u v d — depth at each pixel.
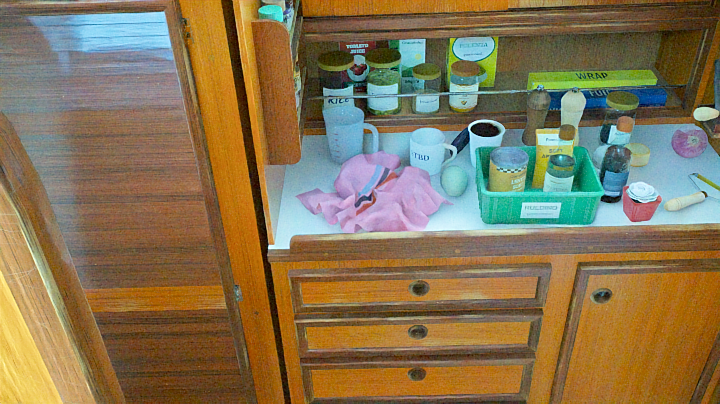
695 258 1.373
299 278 1.376
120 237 1.346
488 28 1.515
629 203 1.369
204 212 1.315
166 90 1.157
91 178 1.266
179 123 1.196
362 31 1.524
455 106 1.715
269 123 1.276
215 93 1.172
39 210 0.280
